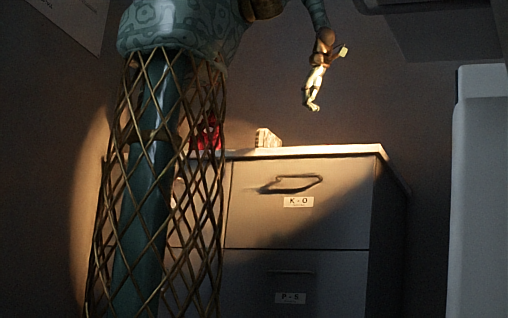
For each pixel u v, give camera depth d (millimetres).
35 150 2326
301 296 2257
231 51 2196
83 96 2566
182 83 2090
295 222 2335
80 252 2524
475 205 1298
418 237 2653
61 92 2453
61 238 2432
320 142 2897
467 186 1313
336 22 3029
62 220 2441
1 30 2183
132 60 2130
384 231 2390
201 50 2059
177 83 1992
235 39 2197
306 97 2261
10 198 2211
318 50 2275
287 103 2997
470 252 1276
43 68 2368
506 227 1266
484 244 1271
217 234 2040
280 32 3107
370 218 2254
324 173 2349
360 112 2876
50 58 2401
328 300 2224
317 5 2338
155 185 1909
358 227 2259
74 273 2488
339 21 3025
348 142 2857
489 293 1243
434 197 2675
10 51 2221
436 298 2564
